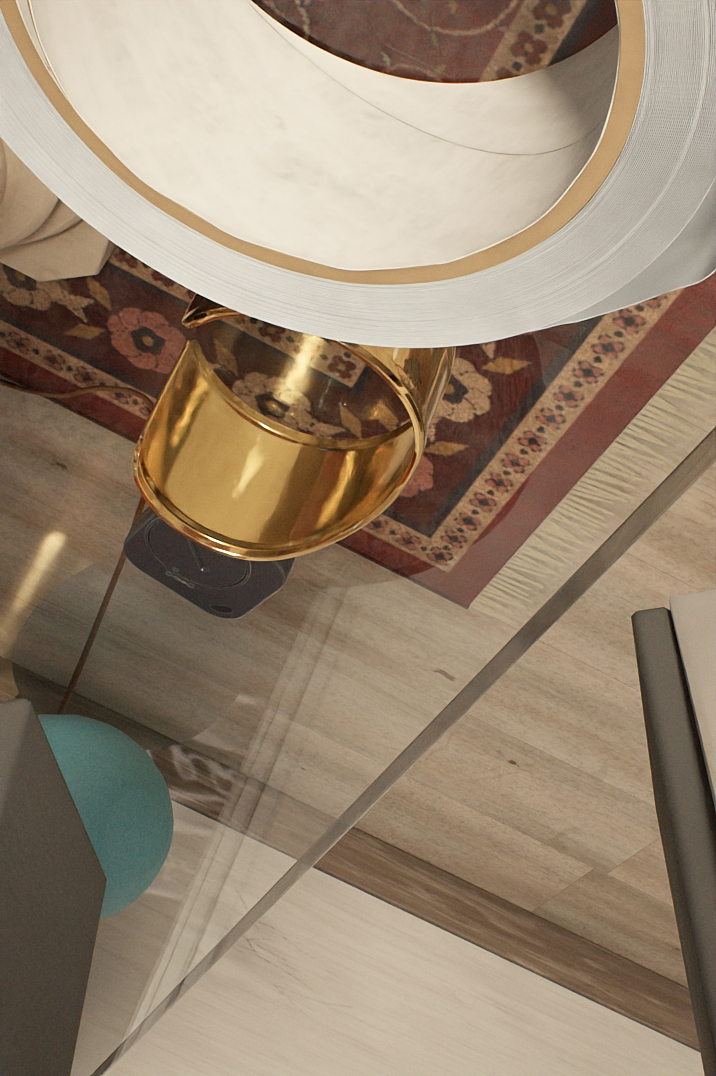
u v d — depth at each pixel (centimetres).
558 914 217.1
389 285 23.3
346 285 23.5
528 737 185.3
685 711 7.6
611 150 20.3
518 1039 210.7
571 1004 215.8
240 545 31.6
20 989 7.9
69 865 8.8
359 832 215.7
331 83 25.7
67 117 22.7
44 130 23.0
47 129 23.0
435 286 23.0
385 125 25.2
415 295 23.3
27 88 22.5
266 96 25.0
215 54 24.8
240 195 23.9
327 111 25.3
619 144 20.2
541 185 22.2
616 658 168.2
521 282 22.4
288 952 205.4
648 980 220.2
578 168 21.0
